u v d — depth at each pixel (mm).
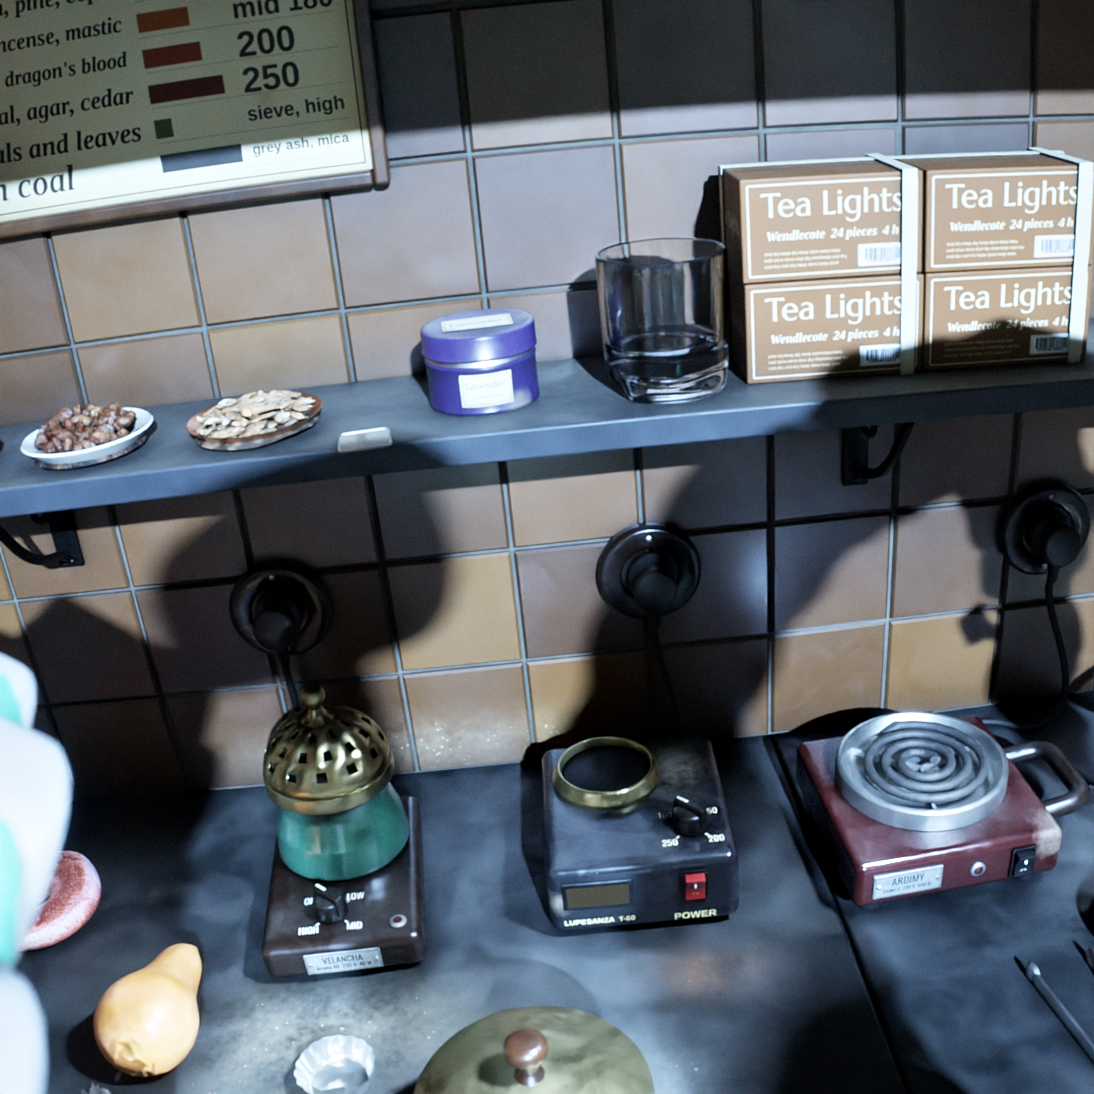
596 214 792
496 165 773
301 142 748
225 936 814
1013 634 960
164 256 783
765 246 708
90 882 837
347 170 758
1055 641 966
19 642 906
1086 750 921
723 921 792
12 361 806
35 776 254
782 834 870
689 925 792
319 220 780
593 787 830
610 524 893
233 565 887
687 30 741
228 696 939
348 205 777
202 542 878
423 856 884
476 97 753
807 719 983
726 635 941
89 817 955
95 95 723
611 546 888
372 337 818
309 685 795
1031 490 892
